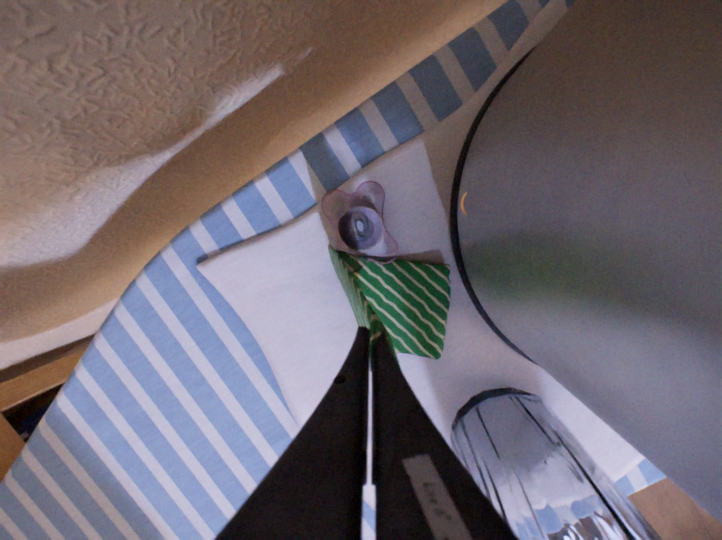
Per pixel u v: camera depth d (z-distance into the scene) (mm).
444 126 204
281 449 245
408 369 230
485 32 196
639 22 64
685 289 53
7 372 600
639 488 239
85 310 531
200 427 245
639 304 64
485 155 155
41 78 154
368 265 217
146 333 236
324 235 218
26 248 274
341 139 209
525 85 126
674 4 56
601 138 71
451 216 208
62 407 248
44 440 253
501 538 57
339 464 69
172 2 157
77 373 243
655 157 57
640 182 60
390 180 211
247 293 226
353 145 210
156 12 157
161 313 233
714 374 52
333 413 81
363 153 210
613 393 87
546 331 114
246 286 225
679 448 69
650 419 75
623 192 64
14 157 185
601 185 70
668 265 56
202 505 256
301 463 69
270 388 238
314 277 223
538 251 102
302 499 62
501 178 129
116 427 248
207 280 228
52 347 625
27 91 156
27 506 263
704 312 51
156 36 168
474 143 186
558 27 119
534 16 194
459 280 219
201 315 232
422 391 232
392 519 59
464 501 62
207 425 245
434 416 235
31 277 325
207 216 222
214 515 257
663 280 57
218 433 245
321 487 64
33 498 262
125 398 244
